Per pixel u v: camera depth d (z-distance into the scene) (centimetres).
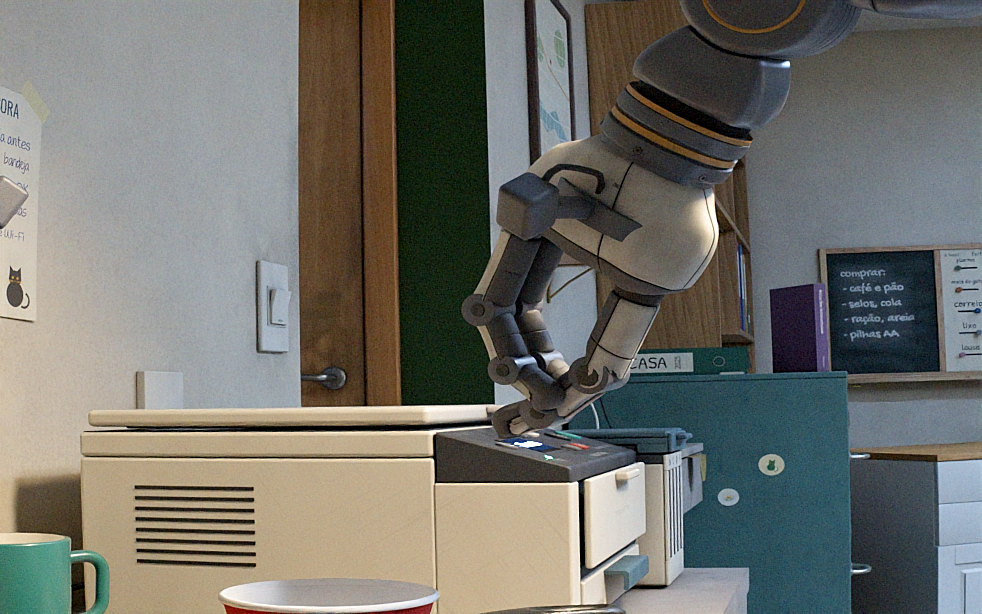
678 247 57.4
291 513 93.6
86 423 112.9
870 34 473.6
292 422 94.3
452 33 253.3
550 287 296.1
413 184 252.6
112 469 97.3
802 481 285.9
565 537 88.7
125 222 121.1
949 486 333.2
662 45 55.1
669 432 116.9
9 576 81.9
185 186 132.8
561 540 88.8
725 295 410.3
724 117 54.8
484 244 248.3
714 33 53.7
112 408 117.3
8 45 103.4
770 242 476.9
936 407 457.8
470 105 251.2
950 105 464.6
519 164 273.4
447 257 249.8
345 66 258.3
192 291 133.4
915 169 466.1
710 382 292.6
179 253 131.1
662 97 55.9
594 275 348.9
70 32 112.5
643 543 115.6
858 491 366.0
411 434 91.9
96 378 115.0
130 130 122.4
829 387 286.2
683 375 294.5
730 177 412.8
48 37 109.1
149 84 126.2
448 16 253.7
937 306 459.0
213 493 95.2
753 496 288.2
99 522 97.2
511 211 54.1
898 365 461.5
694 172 56.5
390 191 252.0
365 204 253.0
